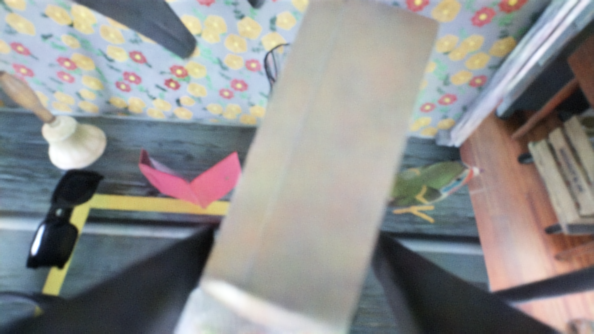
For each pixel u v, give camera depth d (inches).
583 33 50.67
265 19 14.60
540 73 58.20
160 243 17.51
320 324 4.28
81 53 16.84
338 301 4.30
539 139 67.73
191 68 17.44
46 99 20.29
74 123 18.49
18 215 17.84
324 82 4.77
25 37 16.08
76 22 15.17
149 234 17.72
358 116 4.70
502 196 60.71
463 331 3.01
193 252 4.46
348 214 4.48
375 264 4.86
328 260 4.38
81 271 16.61
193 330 14.76
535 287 11.76
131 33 15.59
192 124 21.41
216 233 17.94
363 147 4.63
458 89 17.97
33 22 15.27
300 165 4.58
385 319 16.27
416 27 4.93
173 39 4.34
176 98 19.67
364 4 4.99
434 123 20.75
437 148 21.51
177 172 19.64
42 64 17.65
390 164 4.60
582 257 55.77
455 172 15.85
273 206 4.49
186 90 19.00
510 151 65.84
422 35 4.90
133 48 16.40
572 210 51.70
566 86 54.06
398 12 5.01
